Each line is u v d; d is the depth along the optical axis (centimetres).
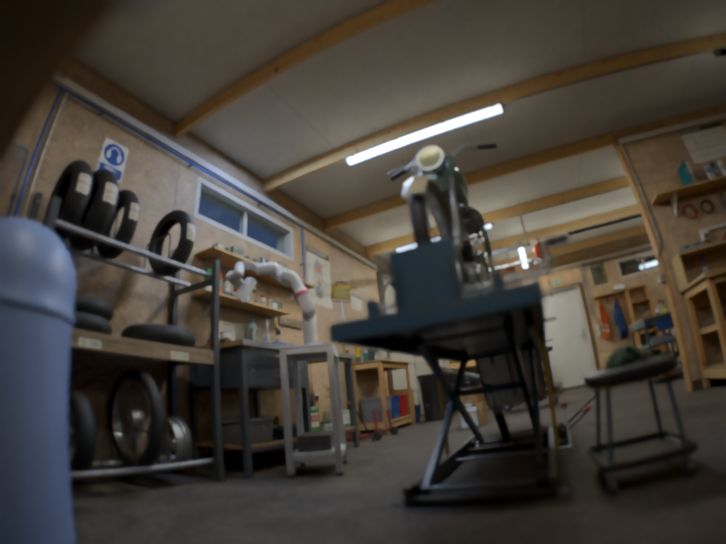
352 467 227.8
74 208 152.9
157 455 161.4
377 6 209.8
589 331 657.8
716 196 257.8
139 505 130.7
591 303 670.0
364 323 118.7
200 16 198.6
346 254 529.9
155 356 179.8
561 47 240.4
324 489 172.0
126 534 94.7
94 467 154.6
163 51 217.9
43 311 87.3
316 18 214.9
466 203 215.5
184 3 186.7
